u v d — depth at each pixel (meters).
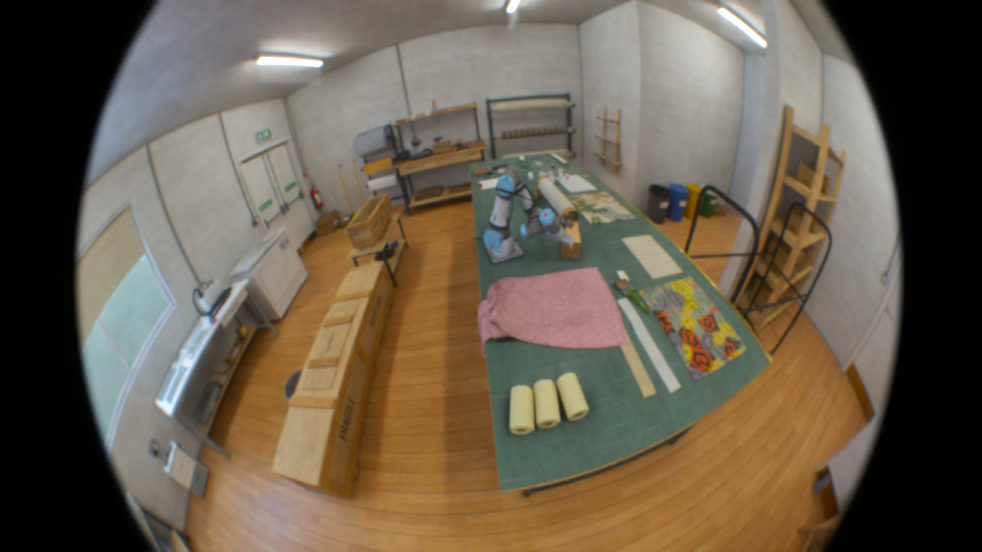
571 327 0.867
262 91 2.124
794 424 0.663
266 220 2.960
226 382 1.529
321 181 4.255
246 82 1.516
